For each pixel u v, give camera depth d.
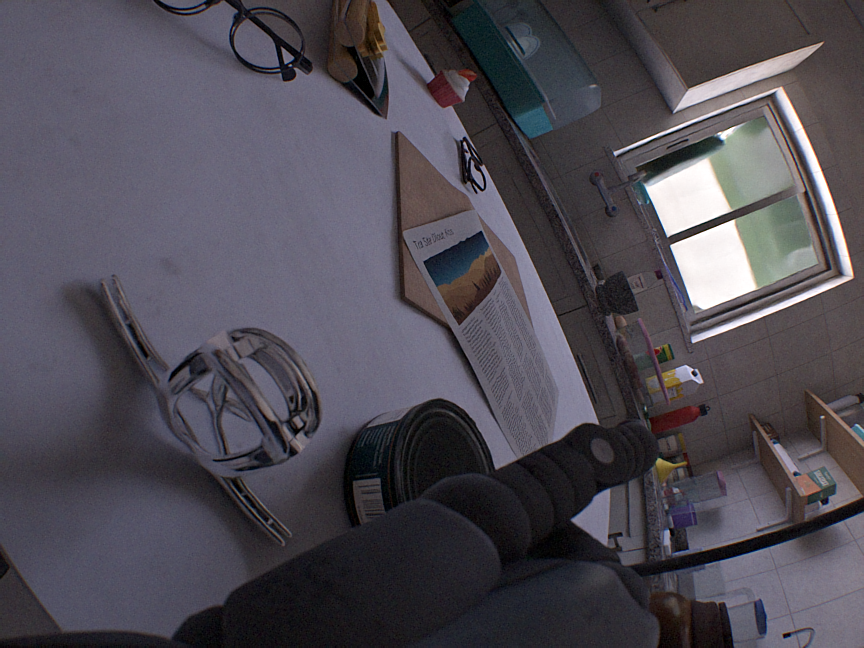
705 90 1.005
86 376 0.082
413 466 0.148
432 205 0.350
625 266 1.468
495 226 0.548
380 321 0.220
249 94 0.185
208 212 0.141
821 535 0.751
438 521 0.052
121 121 0.110
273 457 0.080
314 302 0.179
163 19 0.136
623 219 1.424
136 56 0.119
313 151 0.223
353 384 0.182
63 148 0.087
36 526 0.054
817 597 0.574
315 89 0.252
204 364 0.075
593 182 1.424
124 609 0.062
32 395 0.066
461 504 0.057
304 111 0.229
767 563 0.810
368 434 0.161
